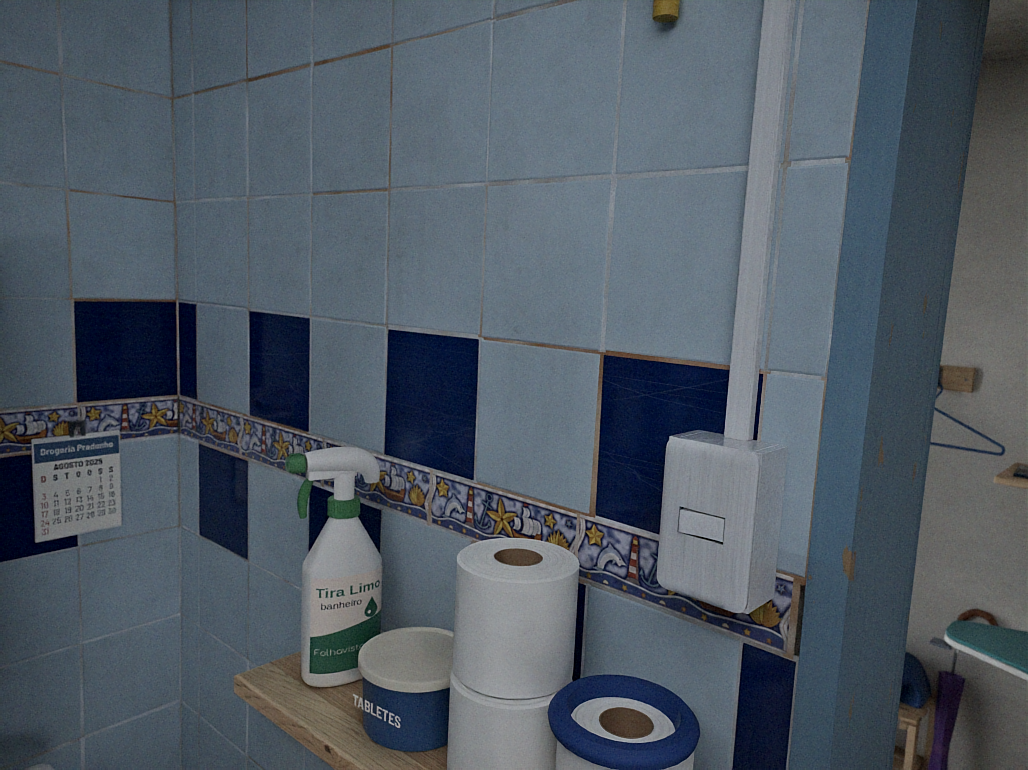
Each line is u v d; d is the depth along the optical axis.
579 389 0.711
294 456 0.781
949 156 0.606
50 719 1.178
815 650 0.581
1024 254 2.293
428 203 0.828
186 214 1.190
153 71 1.165
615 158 0.667
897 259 0.548
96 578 1.198
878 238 0.531
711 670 0.641
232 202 1.097
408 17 0.827
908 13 0.510
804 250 0.564
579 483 0.719
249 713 1.172
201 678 1.270
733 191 0.598
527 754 0.622
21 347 1.084
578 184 0.694
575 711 0.613
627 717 0.621
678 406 0.643
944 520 2.484
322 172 0.950
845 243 0.545
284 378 1.042
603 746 0.548
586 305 0.698
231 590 1.183
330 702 0.792
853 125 0.537
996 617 2.410
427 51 0.812
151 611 1.268
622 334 0.675
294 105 0.979
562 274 0.714
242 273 1.094
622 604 0.696
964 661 2.478
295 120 0.980
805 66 0.555
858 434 0.548
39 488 1.117
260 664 1.140
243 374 1.113
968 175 2.372
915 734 2.324
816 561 0.575
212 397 1.179
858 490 0.552
